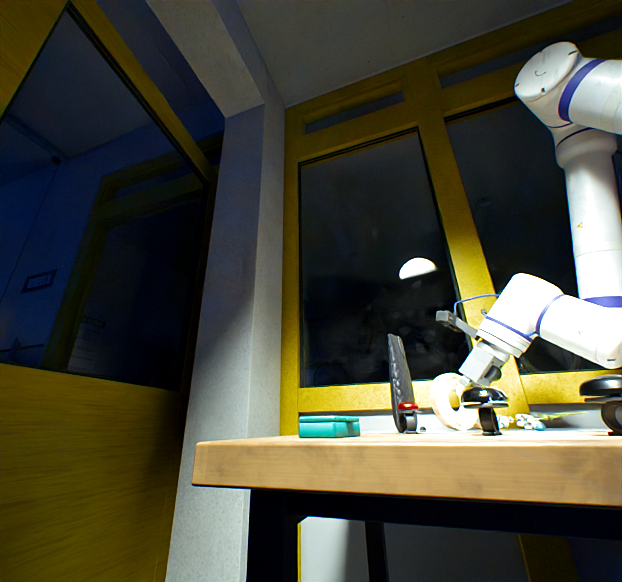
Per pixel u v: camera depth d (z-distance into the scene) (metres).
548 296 0.631
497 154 2.246
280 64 1.555
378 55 1.524
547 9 1.365
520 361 4.050
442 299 4.823
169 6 1.119
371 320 5.215
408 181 2.480
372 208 2.781
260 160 1.311
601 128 0.637
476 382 0.679
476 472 0.231
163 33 1.742
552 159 2.296
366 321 5.239
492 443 0.236
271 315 1.147
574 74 0.648
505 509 0.261
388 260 3.660
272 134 1.481
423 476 0.242
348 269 3.854
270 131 1.461
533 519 0.252
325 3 1.334
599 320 0.551
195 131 1.994
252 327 1.004
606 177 0.705
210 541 0.798
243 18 1.370
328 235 3.163
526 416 0.569
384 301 4.863
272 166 1.411
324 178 2.436
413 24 1.408
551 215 2.915
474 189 2.576
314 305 4.976
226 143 1.446
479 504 0.268
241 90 1.401
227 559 0.768
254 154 1.341
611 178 0.706
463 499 0.229
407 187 2.543
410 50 1.506
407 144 2.154
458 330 0.814
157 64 1.889
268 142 1.412
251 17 1.375
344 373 5.036
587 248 0.691
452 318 0.765
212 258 1.189
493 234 3.192
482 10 1.365
